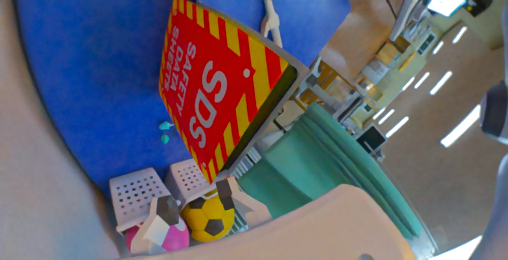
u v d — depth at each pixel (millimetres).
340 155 1304
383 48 4971
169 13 232
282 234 59
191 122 255
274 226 64
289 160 1538
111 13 154
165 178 801
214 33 158
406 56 4645
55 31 95
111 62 221
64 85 164
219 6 288
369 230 52
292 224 63
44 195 113
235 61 148
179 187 660
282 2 375
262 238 59
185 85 239
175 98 285
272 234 60
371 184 1132
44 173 133
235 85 157
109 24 166
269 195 1881
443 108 2361
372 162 1138
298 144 1605
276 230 61
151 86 344
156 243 71
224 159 210
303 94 2532
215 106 192
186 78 231
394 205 994
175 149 655
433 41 6053
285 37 532
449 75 2719
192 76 216
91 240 220
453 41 3339
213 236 648
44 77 119
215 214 672
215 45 163
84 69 183
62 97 172
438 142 1950
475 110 1129
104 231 342
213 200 721
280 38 521
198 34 181
